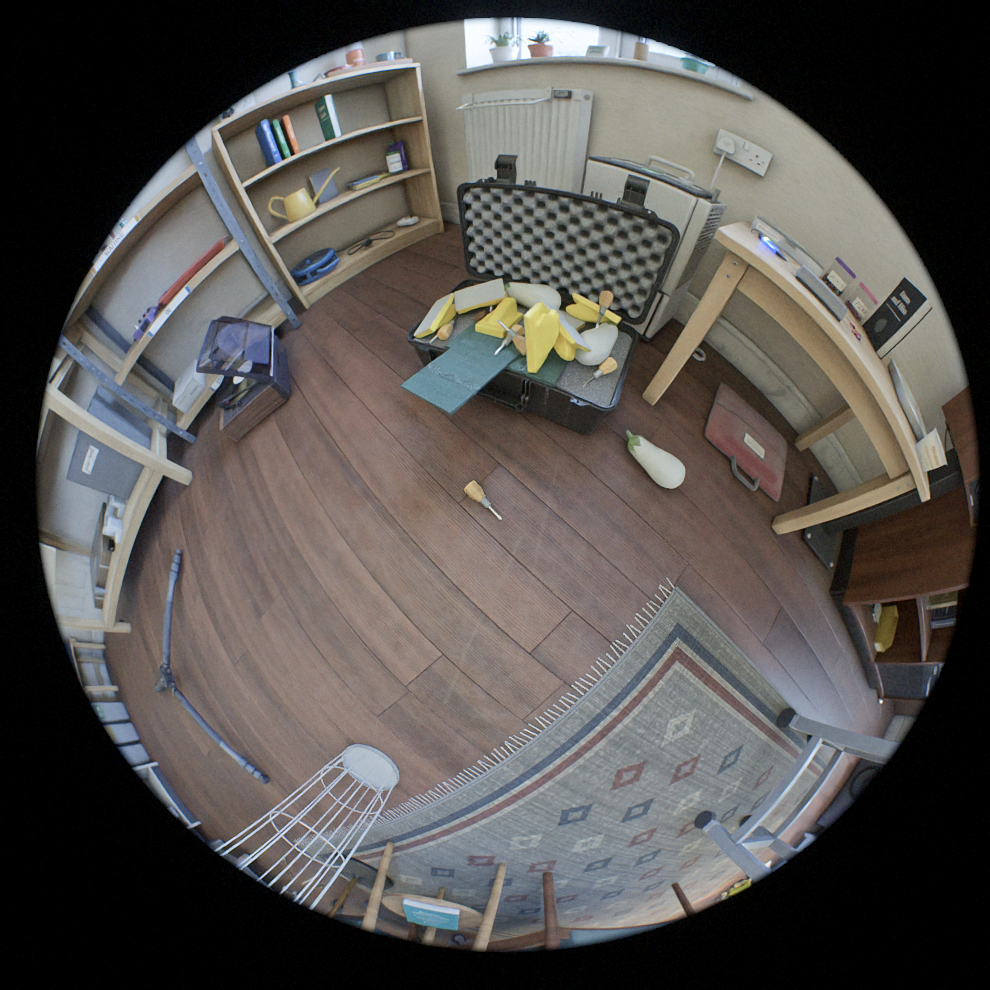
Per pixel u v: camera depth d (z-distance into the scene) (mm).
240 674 448
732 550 565
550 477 628
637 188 292
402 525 598
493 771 411
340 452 655
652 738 422
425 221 969
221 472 648
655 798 346
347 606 539
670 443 654
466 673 499
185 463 667
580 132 352
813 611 481
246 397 628
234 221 304
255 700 427
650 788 363
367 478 632
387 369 735
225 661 454
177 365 611
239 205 359
